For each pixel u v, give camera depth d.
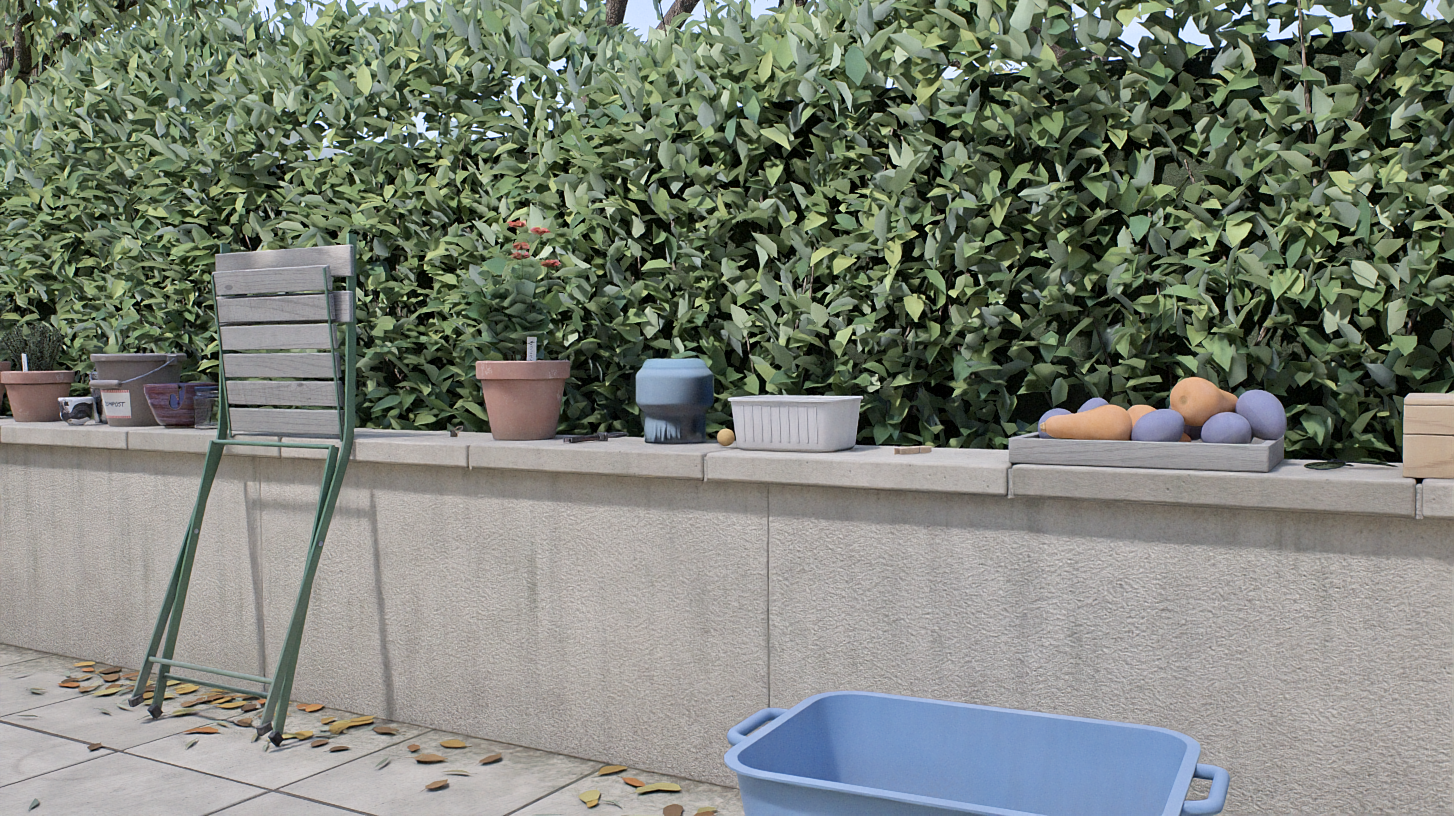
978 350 2.227
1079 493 1.661
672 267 2.600
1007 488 1.716
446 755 2.174
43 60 5.716
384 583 2.371
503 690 2.229
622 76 2.551
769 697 1.953
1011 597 1.745
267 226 3.205
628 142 2.446
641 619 2.069
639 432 2.655
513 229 2.896
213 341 3.456
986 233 2.319
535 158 2.672
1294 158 1.912
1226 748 1.607
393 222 2.985
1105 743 1.599
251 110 3.137
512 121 2.745
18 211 3.597
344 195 2.963
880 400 2.381
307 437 2.427
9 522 3.009
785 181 2.529
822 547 1.893
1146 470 1.620
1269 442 1.614
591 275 2.521
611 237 2.548
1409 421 1.491
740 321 2.524
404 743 2.244
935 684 1.808
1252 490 1.552
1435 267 1.866
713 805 1.921
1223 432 1.599
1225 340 1.972
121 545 2.786
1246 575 1.587
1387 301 1.935
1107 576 1.676
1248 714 1.592
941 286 2.213
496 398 2.253
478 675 2.258
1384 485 1.477
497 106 2.754
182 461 2.665
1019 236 2.181
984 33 2.087
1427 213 1.855
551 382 2.263
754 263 2.573
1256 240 2.083
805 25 2.363
